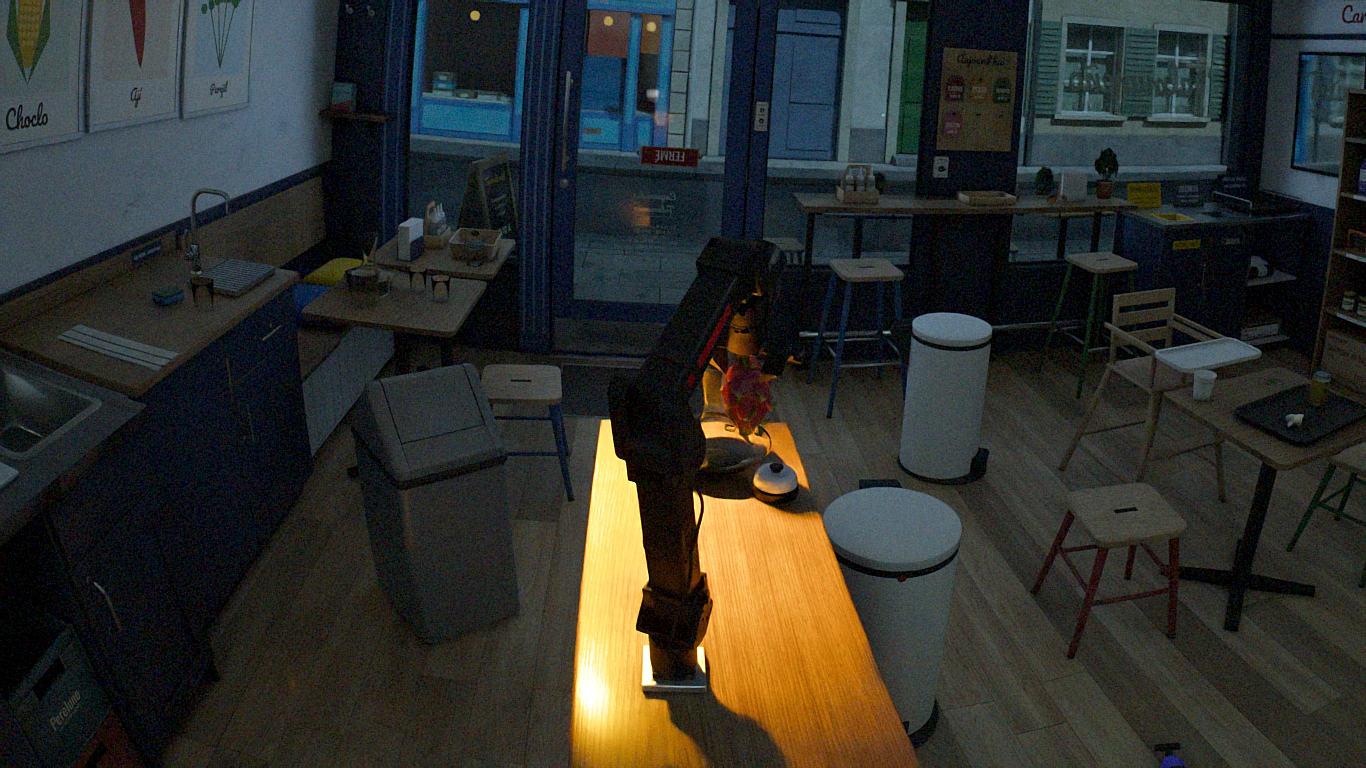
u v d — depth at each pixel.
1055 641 1.927
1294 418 2.023
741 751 0.631
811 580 0.998
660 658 0.733
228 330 1.727
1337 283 3.914
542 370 2.806
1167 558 2.350
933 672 1.562
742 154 4.231
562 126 4.004
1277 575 2.145
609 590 0.911
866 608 1.515
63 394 1.036
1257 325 4.450
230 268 2.037
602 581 0.929
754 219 4.212
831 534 1.615
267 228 2.825
